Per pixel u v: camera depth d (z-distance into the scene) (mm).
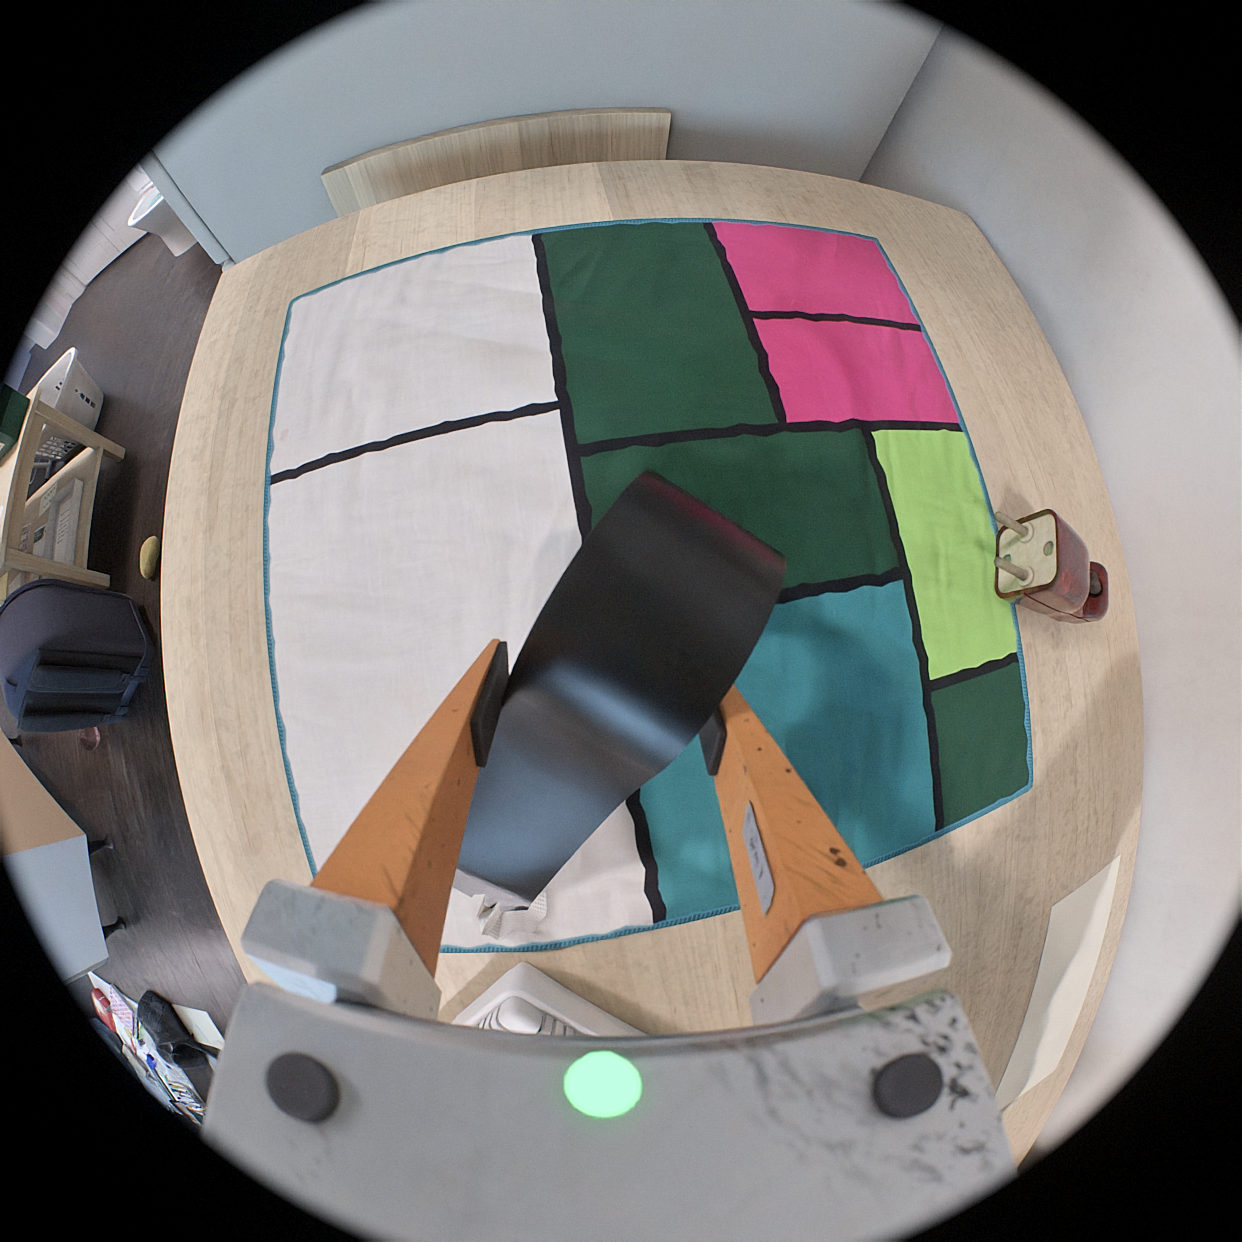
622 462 162
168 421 867
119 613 704
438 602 153
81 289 848
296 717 145
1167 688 165
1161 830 157
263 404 156
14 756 560
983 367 183
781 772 78
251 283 161
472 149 223
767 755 82
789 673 158
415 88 160
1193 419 115
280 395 156
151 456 854
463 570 154
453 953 141
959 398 179
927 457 172
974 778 160
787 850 62
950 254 193
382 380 159
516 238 170
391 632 151
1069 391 190
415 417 159
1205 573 131
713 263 175
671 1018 143
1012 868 158
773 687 158
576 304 168
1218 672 124
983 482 174
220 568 148
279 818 141
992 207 191
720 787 94
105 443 746
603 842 149
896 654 162
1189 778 141
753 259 177
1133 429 163
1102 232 118
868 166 286
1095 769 167
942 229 196
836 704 159
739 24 137
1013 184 161
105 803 742
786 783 75
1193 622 143
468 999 139
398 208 171
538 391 163
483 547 156
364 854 53
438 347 162
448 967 140
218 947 742
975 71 110
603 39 151
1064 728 167
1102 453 193
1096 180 96
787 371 171
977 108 138
